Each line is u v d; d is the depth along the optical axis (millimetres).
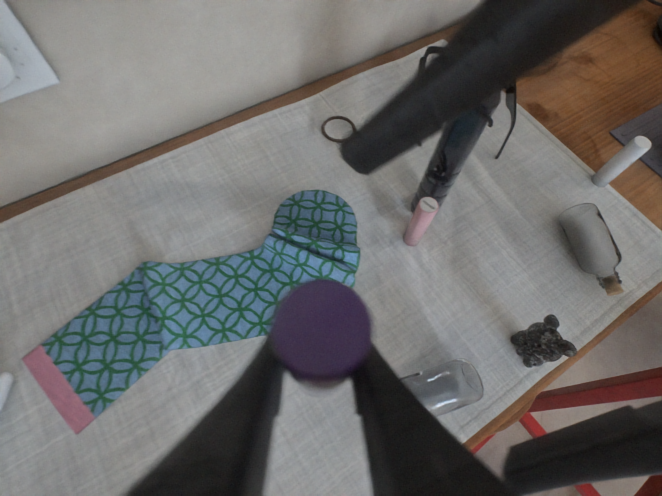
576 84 571
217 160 474
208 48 423
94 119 414
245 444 68
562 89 564
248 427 72
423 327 389
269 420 89
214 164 471
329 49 521
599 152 511
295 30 467
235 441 68
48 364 355
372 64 570
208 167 468
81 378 351
